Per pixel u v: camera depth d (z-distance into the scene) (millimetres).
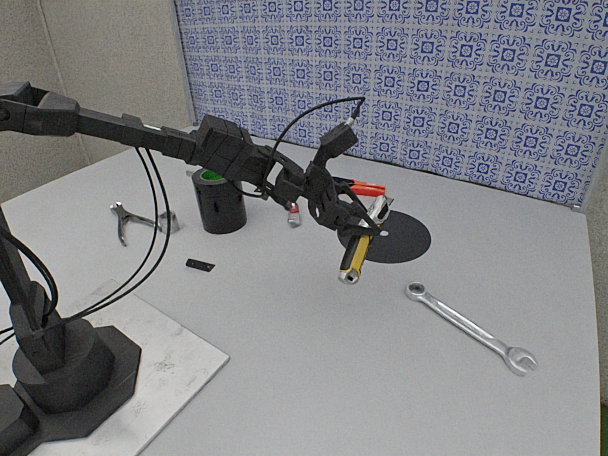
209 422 467
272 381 522
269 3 1145
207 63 1424
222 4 1237
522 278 694
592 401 460
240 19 1239
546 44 787
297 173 485
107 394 481
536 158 930
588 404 457
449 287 682
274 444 441
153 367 533
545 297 646
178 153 412
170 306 657
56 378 423
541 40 788
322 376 527
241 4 1203
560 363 520
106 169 1230
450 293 668
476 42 874
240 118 1464
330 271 734
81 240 850
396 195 1004
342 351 566
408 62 1003
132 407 474
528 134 913
